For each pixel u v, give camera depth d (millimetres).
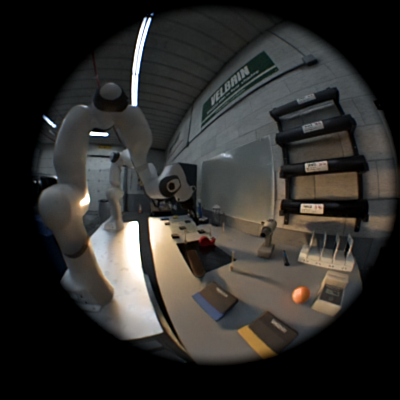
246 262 437
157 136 4044
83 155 145
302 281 218
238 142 989
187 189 486
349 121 185
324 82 256
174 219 1236
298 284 212
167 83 1569
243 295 231
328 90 220
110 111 167
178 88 1779
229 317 146
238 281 308
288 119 562
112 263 276
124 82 1141
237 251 556
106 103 137
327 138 364
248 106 863
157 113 2587
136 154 317
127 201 4411
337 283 95
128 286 197
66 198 78
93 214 2719
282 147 593
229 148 1098
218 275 352
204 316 151
